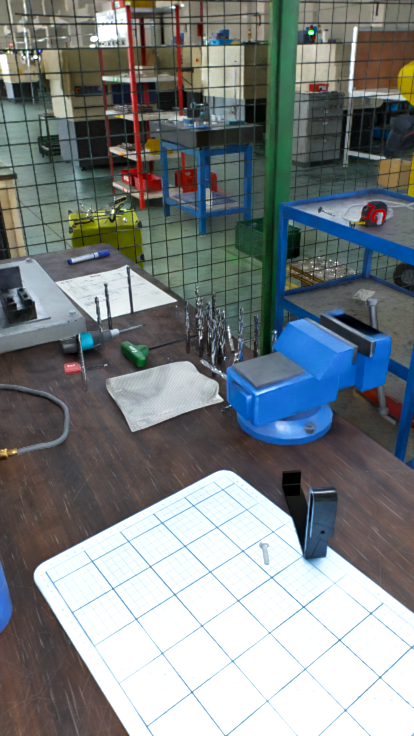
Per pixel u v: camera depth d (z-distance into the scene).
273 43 1.875
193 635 0.584
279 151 2.044
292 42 1.892
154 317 1.296
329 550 0.679
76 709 0.525
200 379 1.012
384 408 0.998
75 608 0.616
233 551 0.681
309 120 7.163
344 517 0.731
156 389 1.000
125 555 0.680
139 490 0.785
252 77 9.692
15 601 0.630
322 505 0.603
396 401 2.031
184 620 0.600
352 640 0.575
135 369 1.085
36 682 0.548
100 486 0.794
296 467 0.821
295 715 0.512
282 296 2.142
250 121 10.051
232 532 0.708
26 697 0.536
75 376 1.067
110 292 1.435
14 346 1.158
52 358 1.132
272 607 0.612
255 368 0.867
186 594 0.629
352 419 2.035
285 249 2.054
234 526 0.717
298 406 0.874
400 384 2.238
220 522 0.724
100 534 0.710
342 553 0.679
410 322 1.942
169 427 0.915
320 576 0.646
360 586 0.633
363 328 0.910
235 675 0.546
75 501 0.769
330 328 0.946
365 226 1.749
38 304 1.262
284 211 1.971
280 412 0.860
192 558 0.673
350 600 0.617
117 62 7.153
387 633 0.581
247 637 0.581
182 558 0.674
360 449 0.854
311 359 0.871
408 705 0.518
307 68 7.998
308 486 0.784
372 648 0.567
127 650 0.571
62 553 0.685
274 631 0.586
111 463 0.838
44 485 0.799
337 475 0.803
